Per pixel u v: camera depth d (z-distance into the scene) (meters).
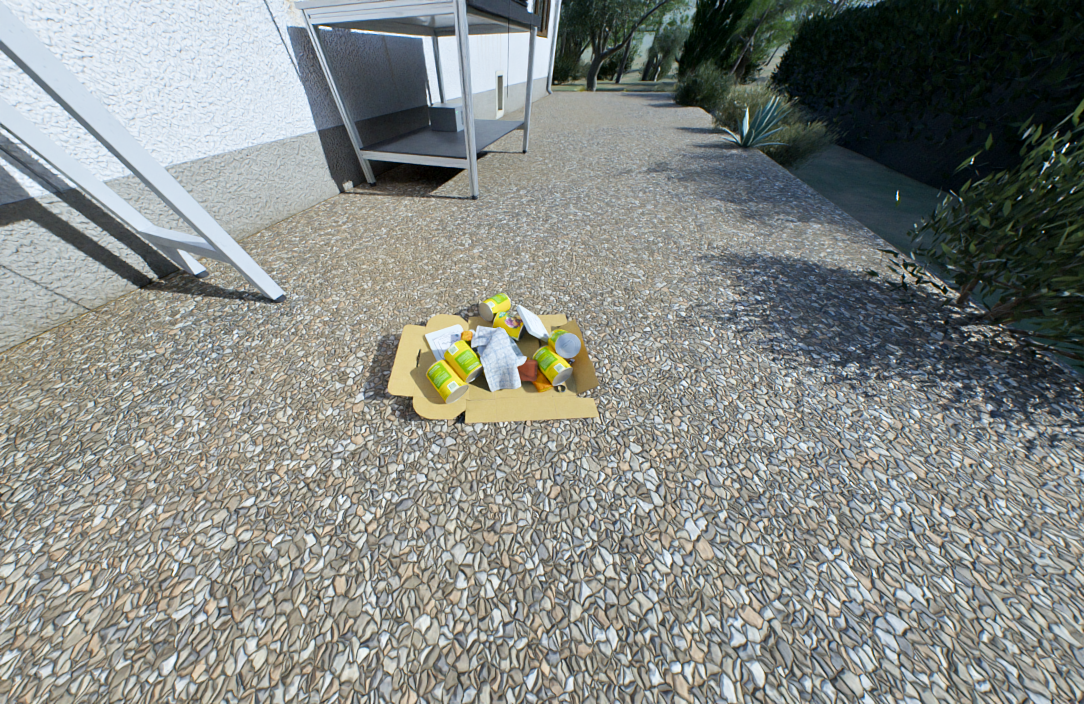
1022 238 0.758
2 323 0.786
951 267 0.692
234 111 1.146
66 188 0.827
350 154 1.724
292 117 1.359
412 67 2.031
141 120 0.925
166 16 0.916
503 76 3.587
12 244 0.768
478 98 3.114
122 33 0.846
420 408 0.594
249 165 1.240
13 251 0.772
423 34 1.871
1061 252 0.604
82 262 0.886
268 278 0.885
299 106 1.376
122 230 0.946
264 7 1.147
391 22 1.603
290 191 1.440
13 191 0.752
